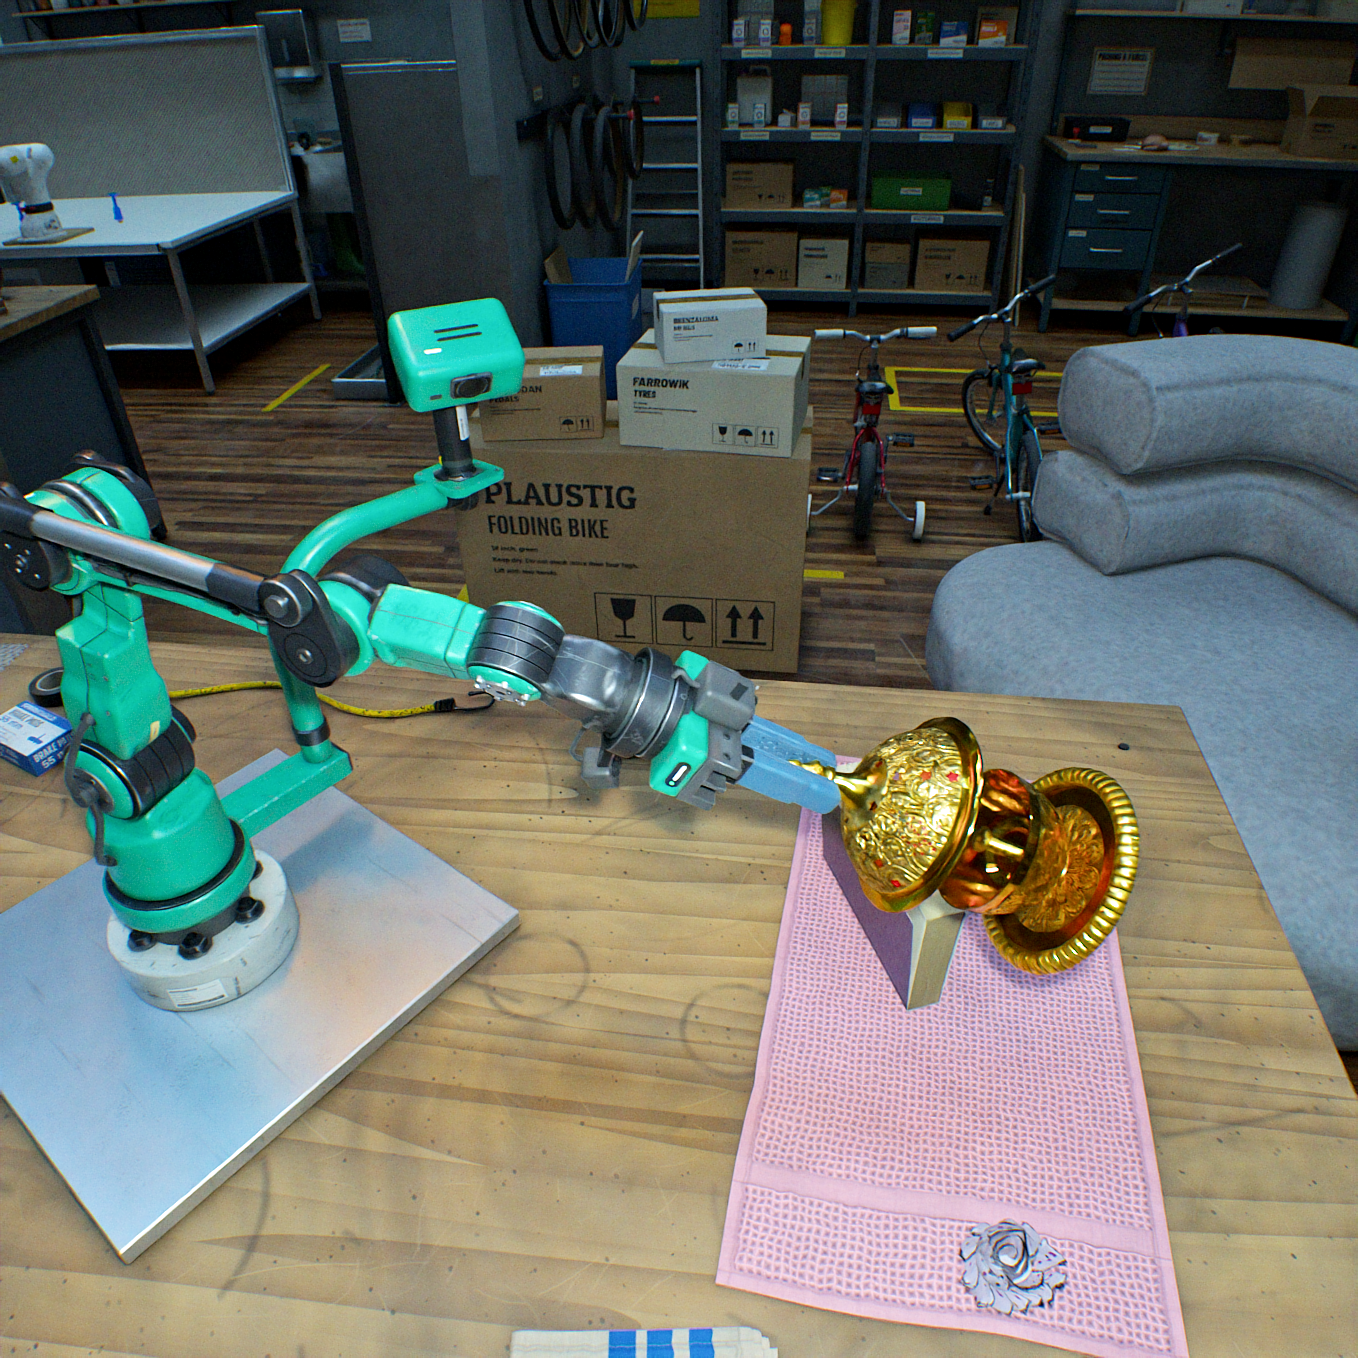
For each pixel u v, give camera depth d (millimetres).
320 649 476
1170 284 5127
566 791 986
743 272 5442
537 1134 688
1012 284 5159
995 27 4606
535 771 1012
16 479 2715
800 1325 582
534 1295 599
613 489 2375
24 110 5108
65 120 5119
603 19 4156
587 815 957
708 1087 716
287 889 803
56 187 5340
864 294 5375
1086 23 4849
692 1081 721
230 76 4908
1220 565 1968
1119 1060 722
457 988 792
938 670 1982
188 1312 590
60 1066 713
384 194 3914
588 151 4547
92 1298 596
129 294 5414
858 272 5311
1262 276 5431
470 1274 610
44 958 797
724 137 5003
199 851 715
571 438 2390
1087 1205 634
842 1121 689
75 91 5025
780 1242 621
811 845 914
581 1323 586
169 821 694
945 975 748
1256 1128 676
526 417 2353
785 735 529
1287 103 4919
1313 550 1827
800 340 2363
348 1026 742
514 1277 608
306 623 470
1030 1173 653
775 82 5210
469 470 839
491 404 2332
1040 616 1823
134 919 715
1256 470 1913
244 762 1032
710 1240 626
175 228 4420
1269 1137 670
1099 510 1897
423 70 3624
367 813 937
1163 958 801
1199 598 1863
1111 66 4941
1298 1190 638
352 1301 597
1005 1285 581
